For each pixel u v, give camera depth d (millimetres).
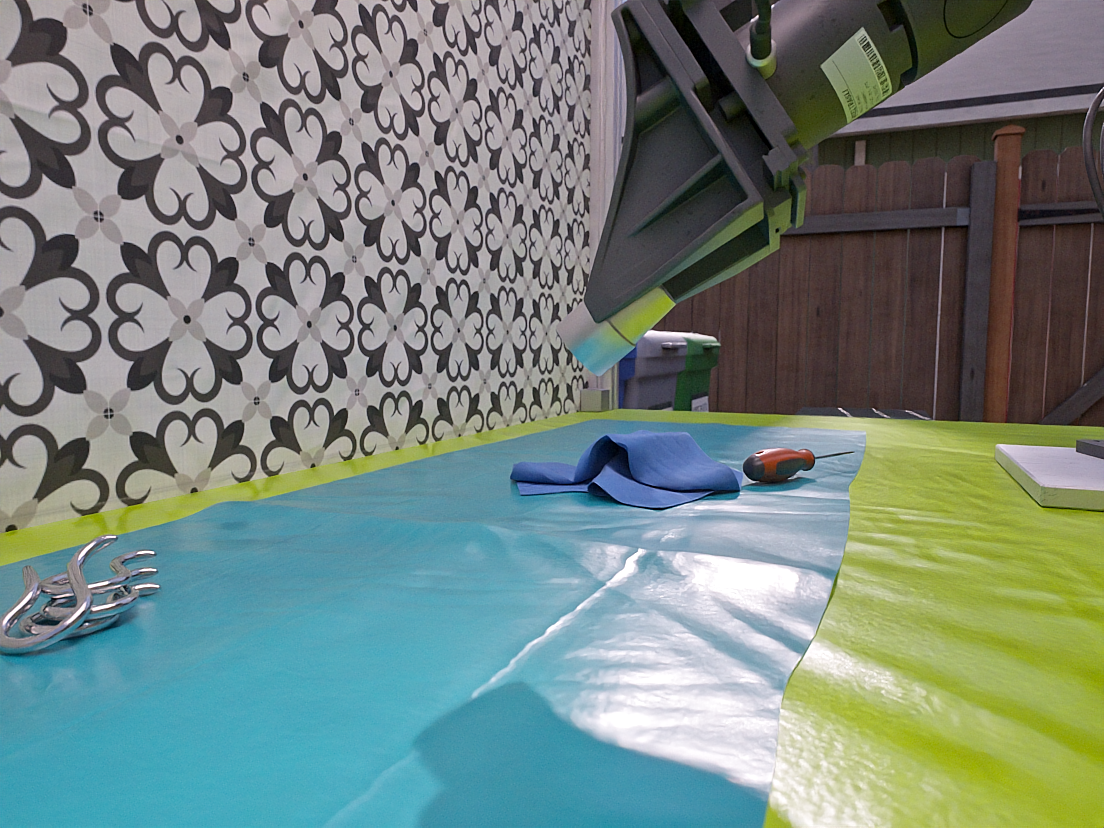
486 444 793
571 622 281
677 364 2095
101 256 465
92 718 205
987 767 188
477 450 748
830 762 190
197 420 535
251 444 581
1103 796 176
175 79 508
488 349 923
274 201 593
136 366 490
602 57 1196
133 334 487
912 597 315
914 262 3537
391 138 728
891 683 234
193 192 524
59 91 438
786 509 479
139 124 485
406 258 758
